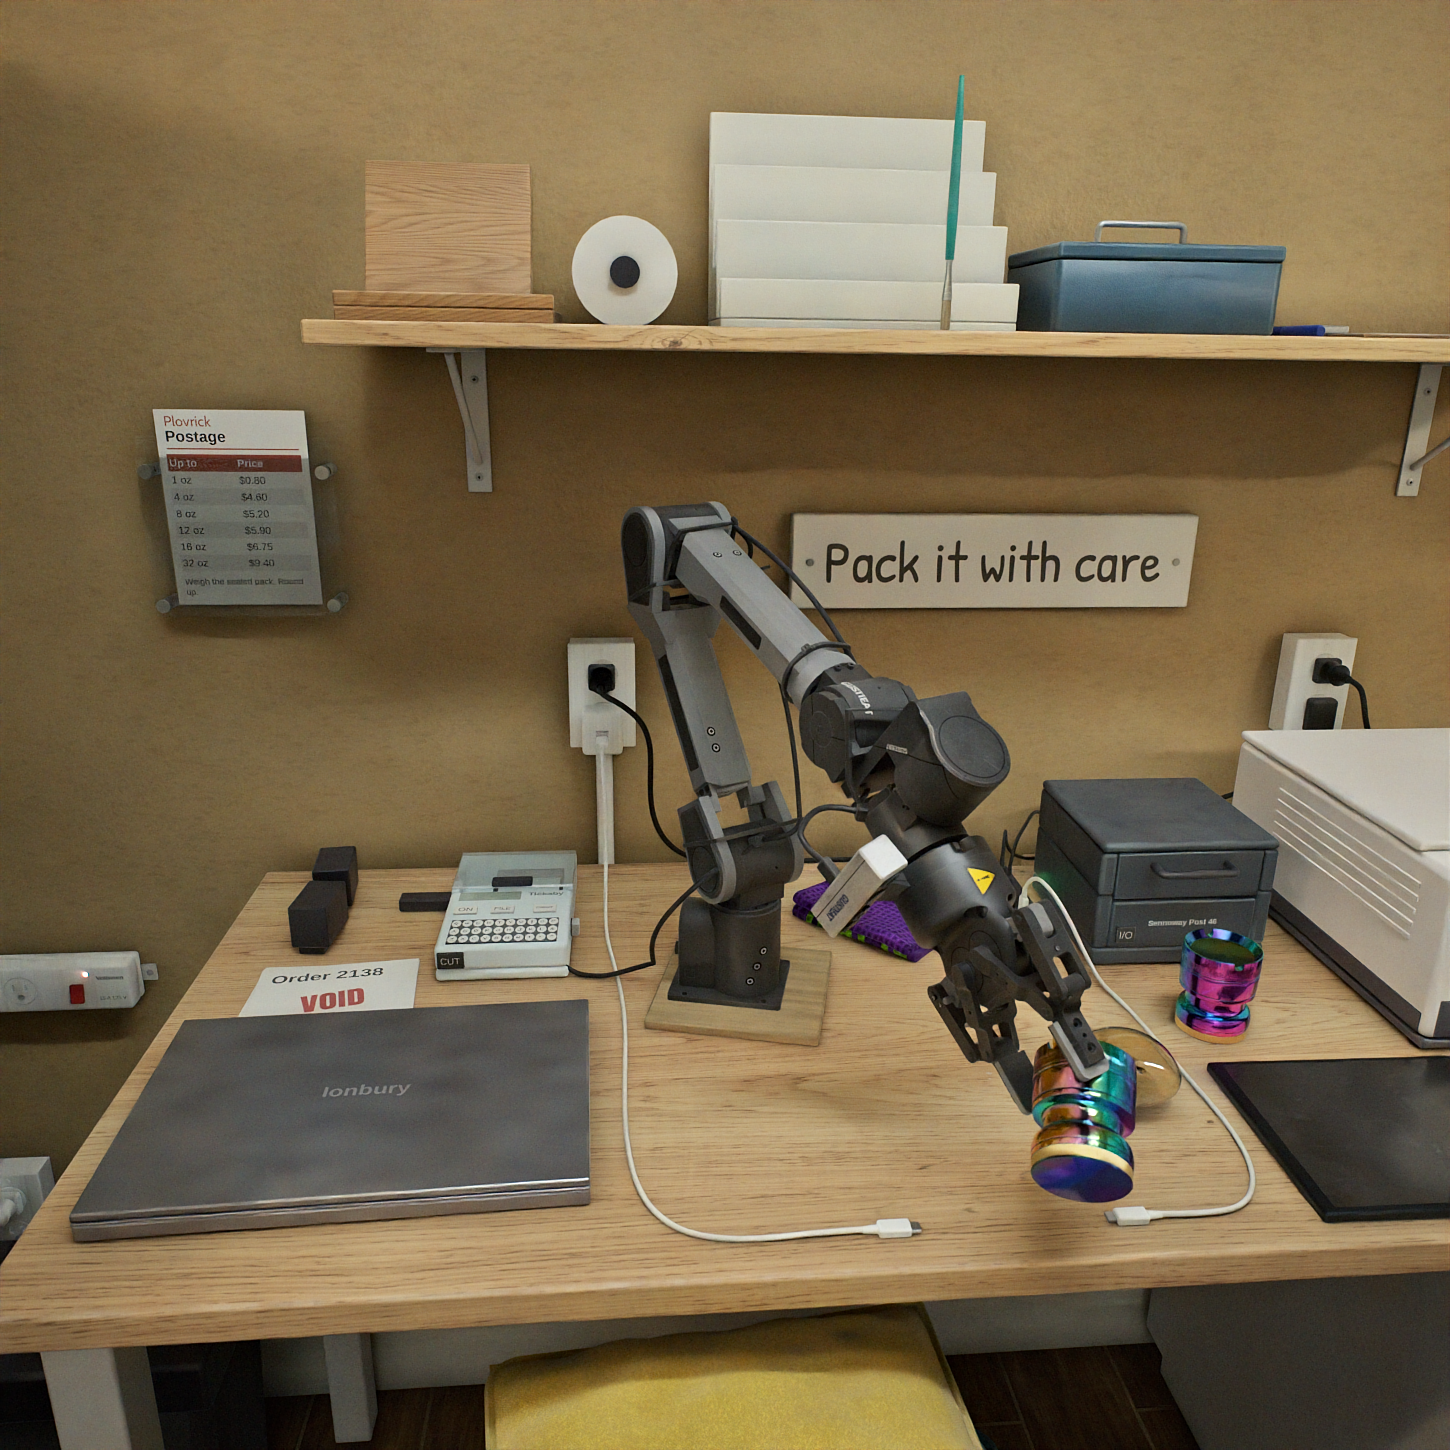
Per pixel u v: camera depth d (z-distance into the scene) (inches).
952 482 48.23
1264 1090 35.65
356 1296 27.89
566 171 43.35
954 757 29.04
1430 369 48.37
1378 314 47.62
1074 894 44.64
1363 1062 37.15
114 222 42.56
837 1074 36.68
